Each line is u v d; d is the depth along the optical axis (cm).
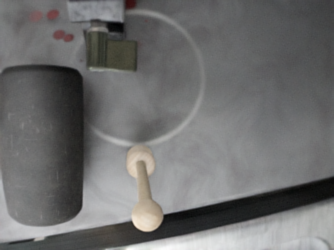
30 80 12.9
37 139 13.8
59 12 16.5
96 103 18.7
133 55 11.5
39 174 14.4
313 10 16.4
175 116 19.1
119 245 24.1
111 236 26.2
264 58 17.8
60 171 15.0
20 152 13.9
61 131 14.4
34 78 12.9
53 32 16.9
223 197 21.2
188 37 17.3
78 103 15.2
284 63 17.9
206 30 17.1
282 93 18.6
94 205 21.1
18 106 13.2
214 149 19.9
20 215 15.2
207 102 18.8
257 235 23.7
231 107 18.9
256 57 17.8
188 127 19.4
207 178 20.7
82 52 17.5
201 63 17.9
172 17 16.8
